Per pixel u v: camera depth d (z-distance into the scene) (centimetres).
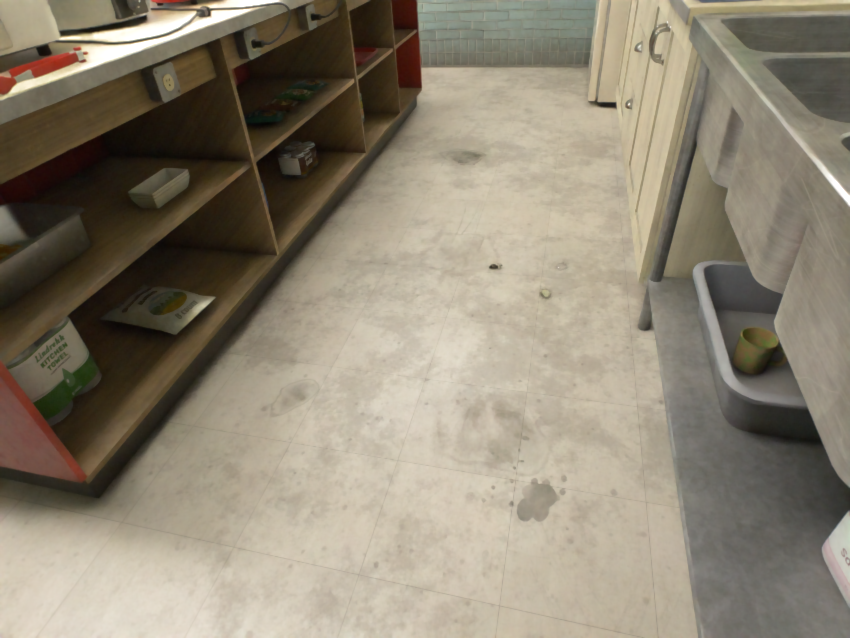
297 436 146.7
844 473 55.5
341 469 137.3
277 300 198.7
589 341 170.8
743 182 93.3
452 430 145.3
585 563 114.5
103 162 186.0
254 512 128.8
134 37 136.6
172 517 129.0
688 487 106.3
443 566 115.7
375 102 329.9
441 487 131.4
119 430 136.4
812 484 105.3
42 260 123.8
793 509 101.3
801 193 59.4
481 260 212.7
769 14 119.3
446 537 121.0
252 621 109.0
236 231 199.0
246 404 157.4
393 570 115.7
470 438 142.8
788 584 90.7
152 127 179.9
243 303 189.4
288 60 260.1
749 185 90.1
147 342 164.3
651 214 164.3
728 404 115.8
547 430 143.5
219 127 173.9
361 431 146.8
